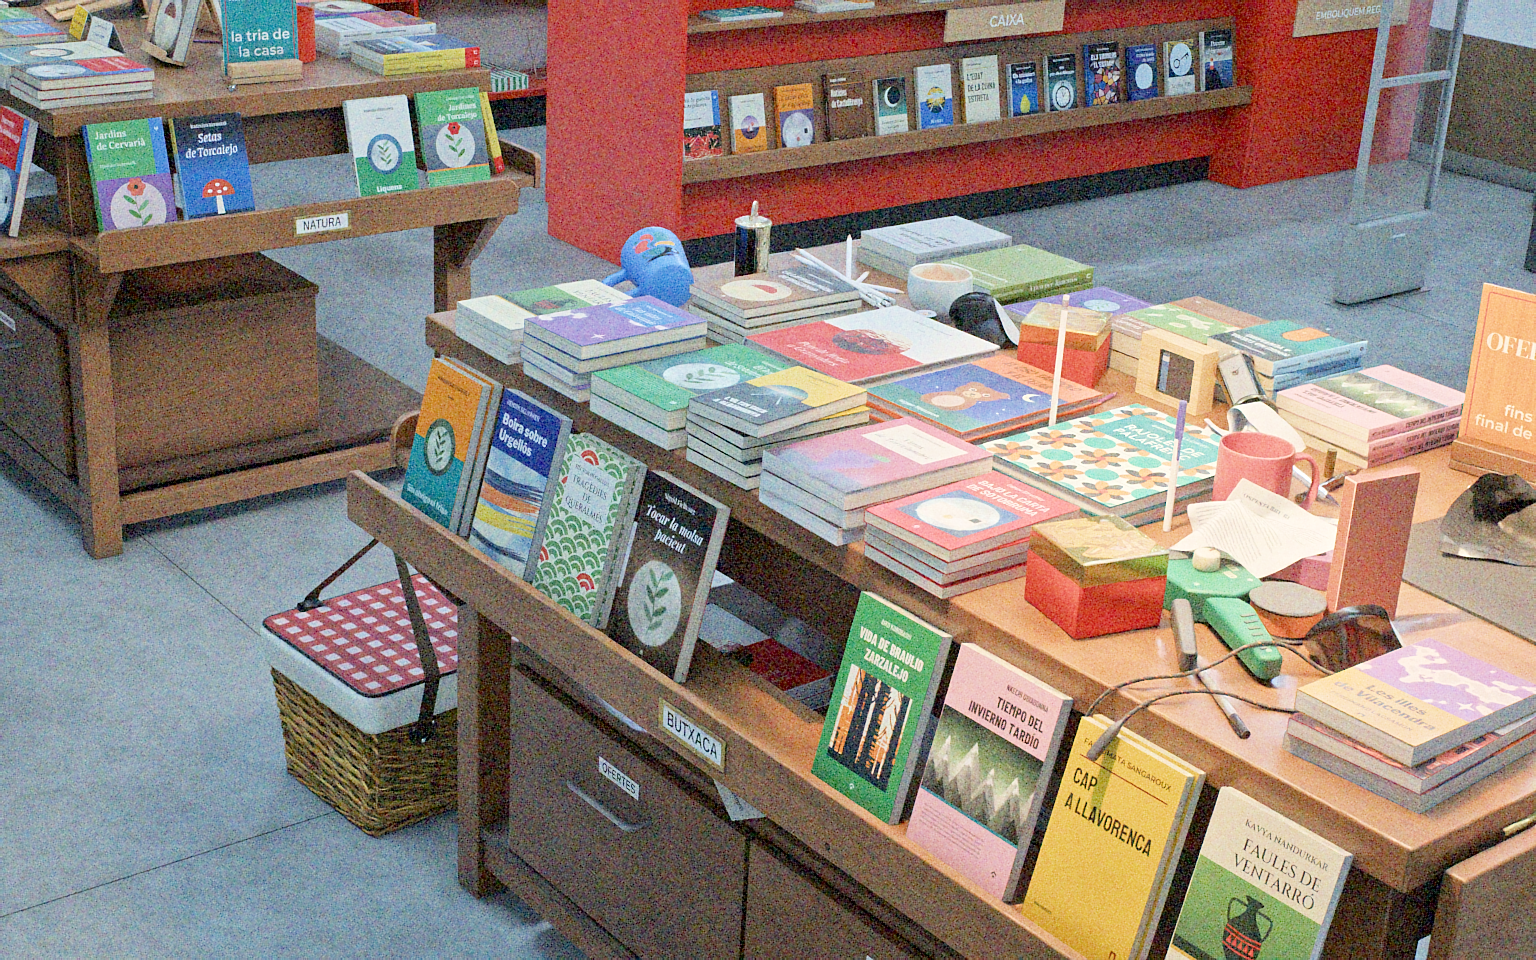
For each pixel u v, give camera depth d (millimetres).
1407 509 2133
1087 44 6885
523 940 3128
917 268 3016
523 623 2608
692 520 2464
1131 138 7188
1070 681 2063
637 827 2777
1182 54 7129
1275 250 6729
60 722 3638
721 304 2855
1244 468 2323
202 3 4224
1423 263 6353
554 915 3054
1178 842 1954
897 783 2210
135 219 3941
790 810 2243
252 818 3392
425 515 2775
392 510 2822
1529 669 2100
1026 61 6734
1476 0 7631
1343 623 2050
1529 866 1857
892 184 6590
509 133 7615
